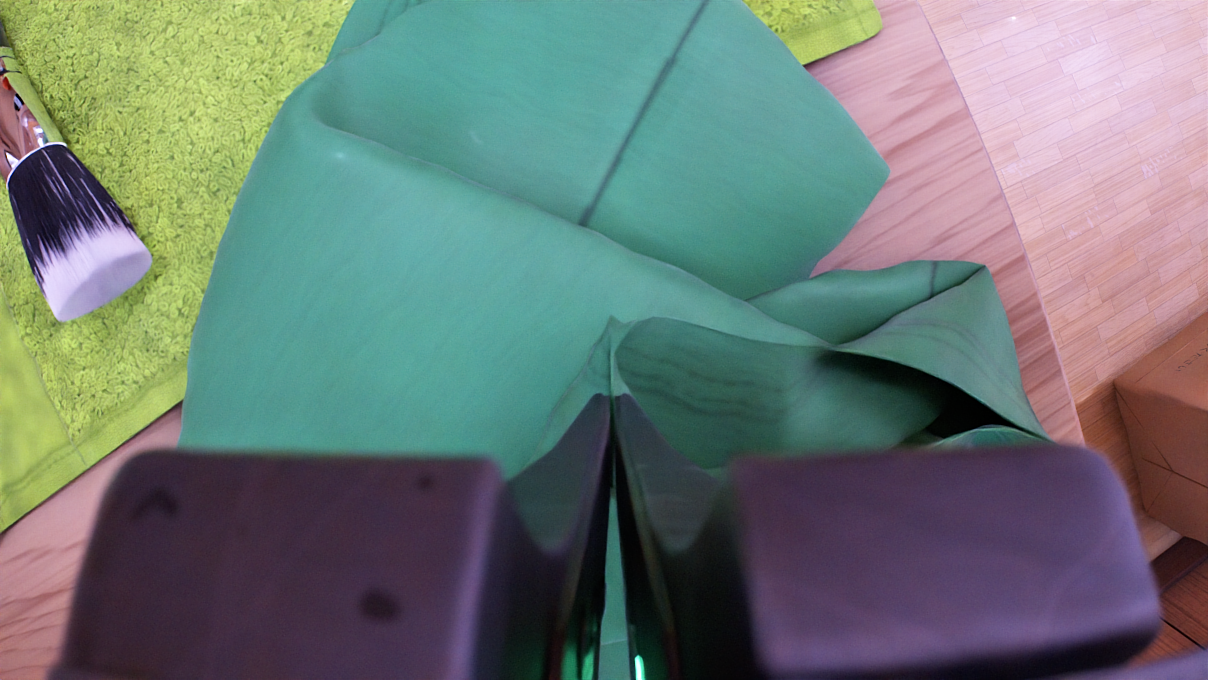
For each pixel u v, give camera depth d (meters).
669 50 0.160
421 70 0.164
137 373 0.178
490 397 0.167
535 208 0.160
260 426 0.171
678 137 0.163
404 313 0.158
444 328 0.160
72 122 0.167
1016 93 0.917
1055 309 0.967
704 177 0.163
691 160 0.163
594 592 0.098
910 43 0.183
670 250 0.169
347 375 0.164
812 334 0.182
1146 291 0.974
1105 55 0.916
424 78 0.165
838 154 0.163
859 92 0.184
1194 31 0.917
